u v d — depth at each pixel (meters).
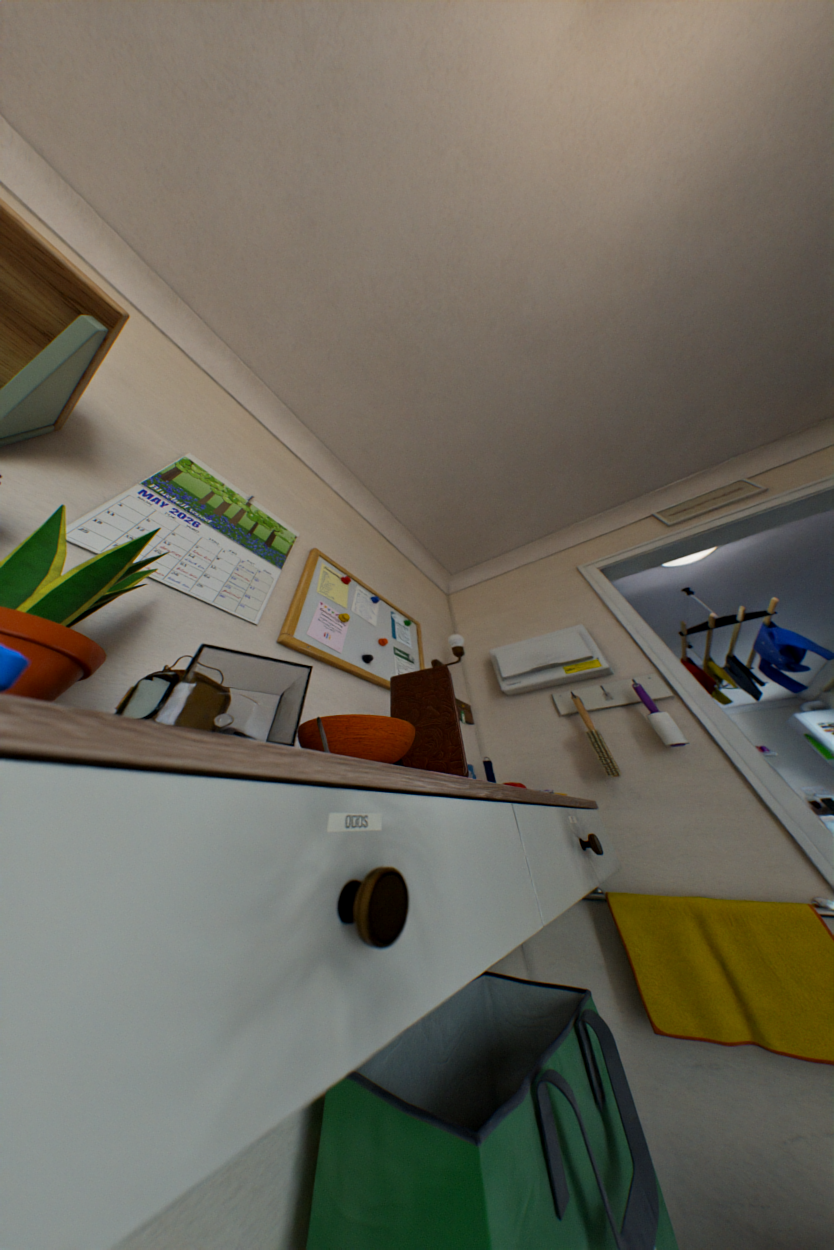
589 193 0.691
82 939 0.100
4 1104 0.079
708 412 1.071
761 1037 0.506
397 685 0.480
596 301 0.835
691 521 1.227
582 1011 0.401
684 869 0.697
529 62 0.570
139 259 0.750
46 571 0.268
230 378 0.935
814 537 1.567
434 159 0.651
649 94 0.598
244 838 0.148
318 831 0.179
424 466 1.207
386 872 0.171
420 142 0.634
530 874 0.353
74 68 0.565
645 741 0.877
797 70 0.583
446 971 0.201
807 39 0.560
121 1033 0.097
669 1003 0.569
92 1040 0.092
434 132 0.626
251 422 0.961
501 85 0.588
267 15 0.532
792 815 0.657
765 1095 0.507
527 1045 0.445
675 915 0.625
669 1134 0.529
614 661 1.056
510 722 1.120
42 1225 0.076
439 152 0.644
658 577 1.797
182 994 0.110
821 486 1.034
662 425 1.103
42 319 0.363
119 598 0.428
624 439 1.140
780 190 0.694
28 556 0.263
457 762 0.362
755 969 0.544
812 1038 0.482
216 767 0.151
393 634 0.988
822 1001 0.497
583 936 0.717
